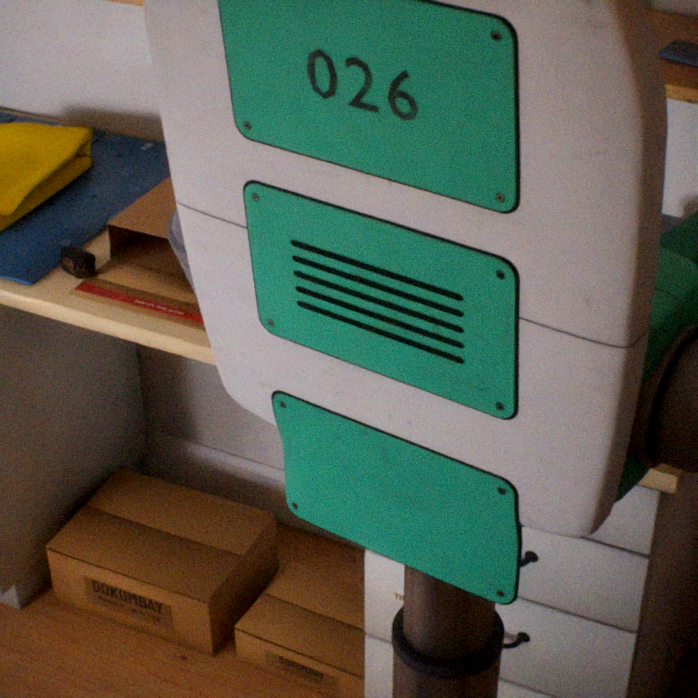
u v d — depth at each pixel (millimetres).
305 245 1178
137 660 2822
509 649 2230
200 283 1297
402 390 1215
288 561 3073
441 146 1035
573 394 1103
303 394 1299
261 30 1069
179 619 2811
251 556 2893
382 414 1250
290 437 1352
